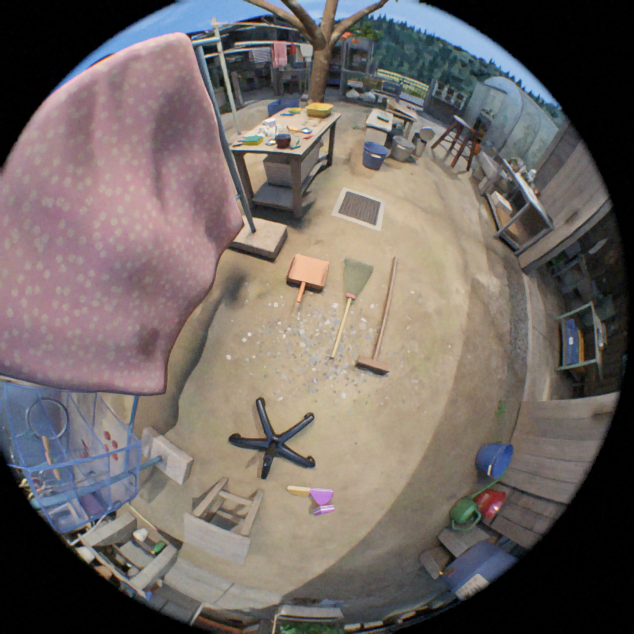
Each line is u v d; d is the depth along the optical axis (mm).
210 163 459
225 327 1075
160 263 439
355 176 1435
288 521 714
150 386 524
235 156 860
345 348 1028
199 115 305
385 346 1023
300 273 1155
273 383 984
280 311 1094
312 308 1095
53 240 129
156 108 183
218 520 693
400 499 724
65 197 116
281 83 2264
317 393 964
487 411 841
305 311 1091
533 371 859
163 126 247
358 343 1033
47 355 146
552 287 1108
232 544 344
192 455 849
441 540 432
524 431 589
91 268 244
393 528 636
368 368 985
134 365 453
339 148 1601
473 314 1055
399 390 948
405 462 812
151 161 286
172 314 591
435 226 1274
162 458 746
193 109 274
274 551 605
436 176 1514
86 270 234
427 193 1401
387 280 1136
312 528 690
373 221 1268
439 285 1122
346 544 618
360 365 968
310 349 1031
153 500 687
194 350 1039
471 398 889
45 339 141
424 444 836
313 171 1291
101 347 317
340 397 954
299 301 1022
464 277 1139
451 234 1256
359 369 993
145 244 357
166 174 354
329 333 1053
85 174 136
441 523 568
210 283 736
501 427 774
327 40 395
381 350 1018
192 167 409
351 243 1215
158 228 389
